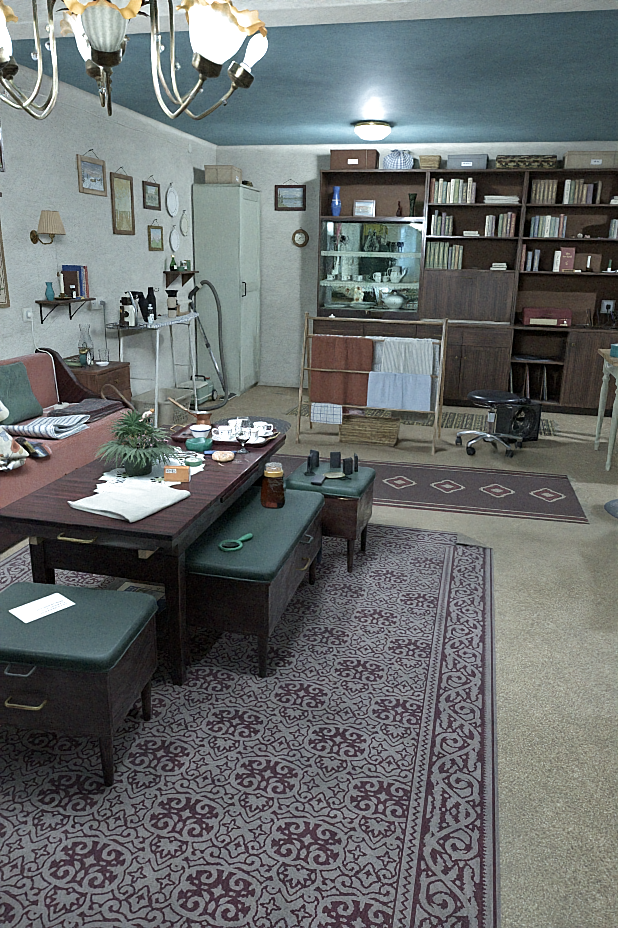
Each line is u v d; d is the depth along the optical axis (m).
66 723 1.799
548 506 4.045
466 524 3.758
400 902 1.551
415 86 4.302
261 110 5.142
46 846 1.674
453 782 1.907
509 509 3.982
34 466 3.370
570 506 4.053
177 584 2.180
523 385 6.540
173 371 6.461
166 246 6.093
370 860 1.656
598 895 1.585
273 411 6.308
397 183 6.639
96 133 4.876
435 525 3.734
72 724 1.797
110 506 2.183
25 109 1.456
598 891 1.595
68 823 1.743
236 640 2.578
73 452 3.694
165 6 2.558
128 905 1.529
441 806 1.823
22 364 3.973
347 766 1.958
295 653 2.503
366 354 5.128
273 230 7.061
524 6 2.393
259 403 6.626
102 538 2.065
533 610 2.859
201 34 1.401
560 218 6.165
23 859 1.637
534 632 2.691
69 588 2.058
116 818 1.761
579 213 6.347
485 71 3.915
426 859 1.662
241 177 6.737
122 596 2.014
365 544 3.370
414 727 2.125
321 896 1.561
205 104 4.975
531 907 1.552
